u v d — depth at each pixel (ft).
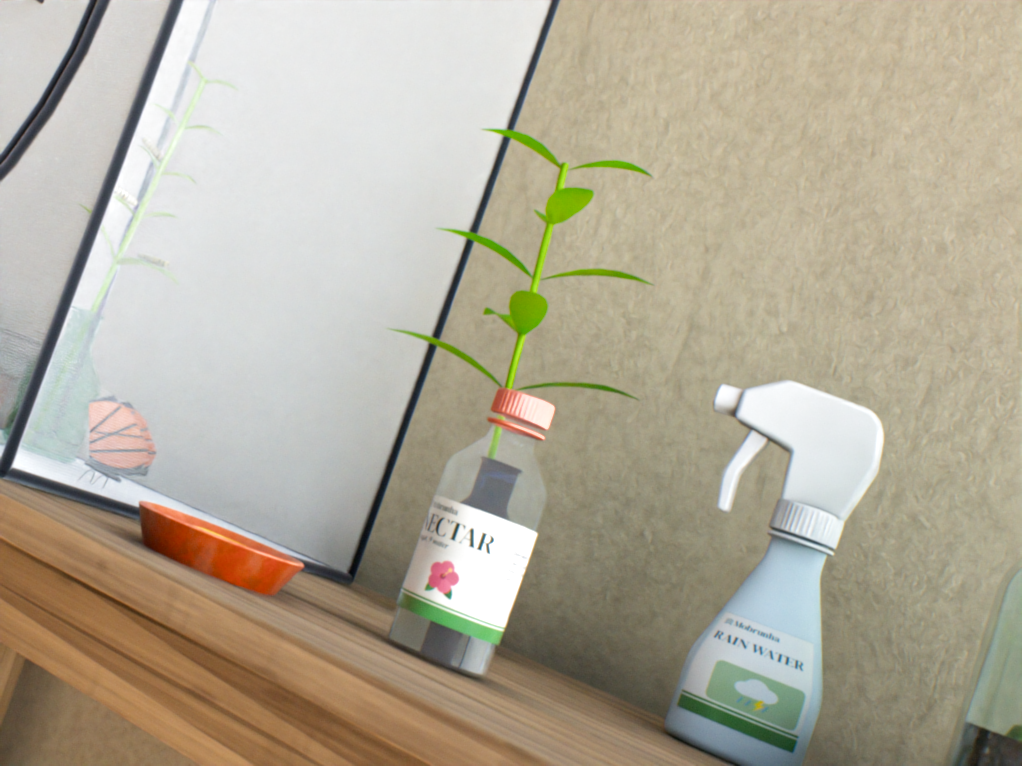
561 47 3.665
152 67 2.649
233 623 1.951
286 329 4.002
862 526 2.871
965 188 2.923
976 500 2.750
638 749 2.108
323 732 1.924
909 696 2.731
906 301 2.937
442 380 3.618
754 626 2.516
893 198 3.012
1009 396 2.763
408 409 3.393
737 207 3.233
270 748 1.972
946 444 2.812
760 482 3.028
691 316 3.232
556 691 2.591
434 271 3.728
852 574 2.858
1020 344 2.776
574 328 3.416
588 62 3.599
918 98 3.036
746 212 3.216
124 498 2.838
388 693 1.764
